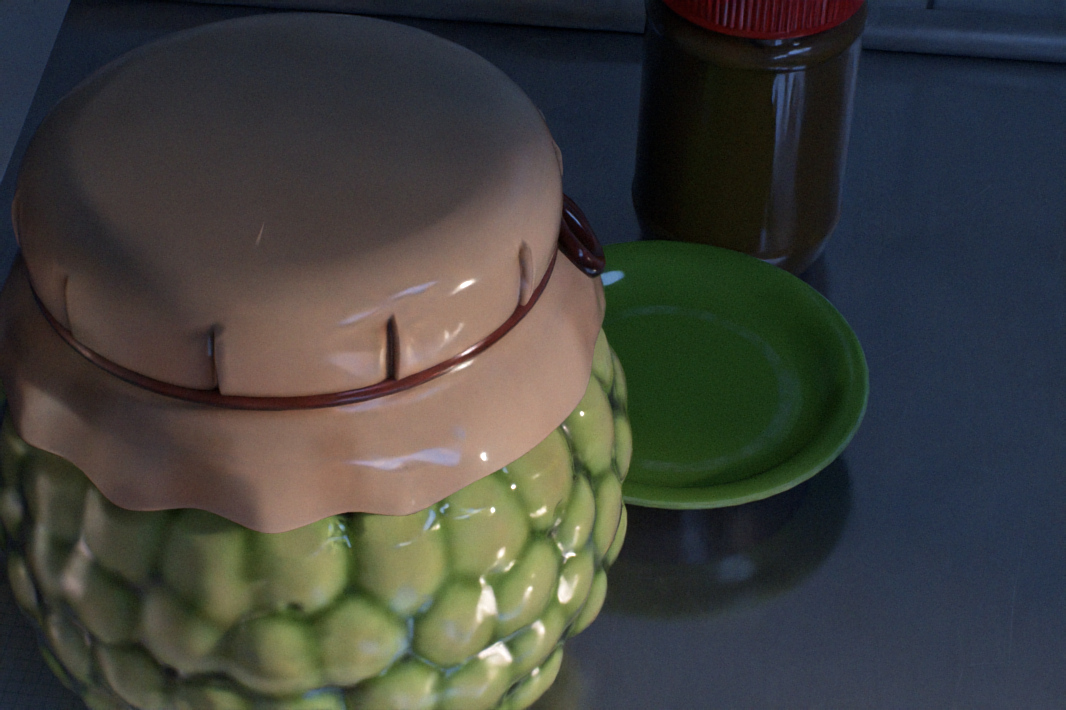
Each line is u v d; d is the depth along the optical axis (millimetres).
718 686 910
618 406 844
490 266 750
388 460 751
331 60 815
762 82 991
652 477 958
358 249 740
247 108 795
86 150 777
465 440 758
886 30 1189
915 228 1104
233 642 773
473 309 749
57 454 773
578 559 814
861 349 999
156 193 761
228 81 806
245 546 758
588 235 829
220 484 749
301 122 789
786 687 911
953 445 1005
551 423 782
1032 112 1169
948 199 1120
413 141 781
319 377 737
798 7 972
